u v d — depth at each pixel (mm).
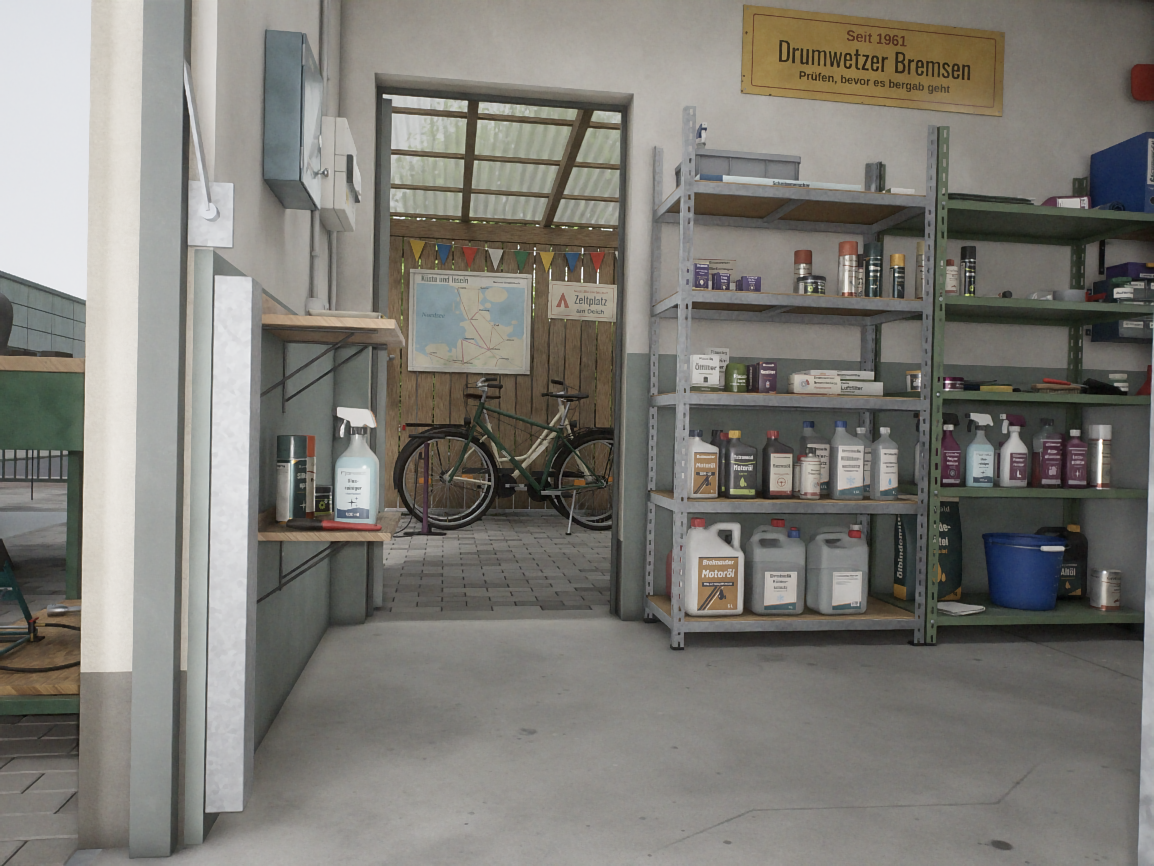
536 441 6538
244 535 1486
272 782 1736
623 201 3377
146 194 1412
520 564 4570
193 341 1465
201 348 1467
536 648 2835
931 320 2969
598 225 7306
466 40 3155
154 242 1415
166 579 1424
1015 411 3503
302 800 1656
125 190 1446
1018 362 3502
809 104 3354
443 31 3142
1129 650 2983
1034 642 3070
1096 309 3067
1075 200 3223
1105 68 3542
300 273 2343
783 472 2960
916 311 2967
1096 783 1822
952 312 3373
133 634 1418
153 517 1420
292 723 2078
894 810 1669
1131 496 3097
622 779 1789
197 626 1473
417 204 6886
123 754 1458
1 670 1885
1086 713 2286
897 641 3040
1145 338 3415
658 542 3288
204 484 1471
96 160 1439
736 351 3324
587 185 6470
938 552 3262
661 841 1523
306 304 2442
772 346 3345
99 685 1451
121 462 1451
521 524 6453
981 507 3486
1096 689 2508
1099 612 3131
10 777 1733
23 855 1427
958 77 3441
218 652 1482
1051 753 1990
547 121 5366
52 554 4558
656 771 1835
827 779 1812
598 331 6994
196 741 1475
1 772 1758
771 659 2762
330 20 2664
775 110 3334
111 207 1443
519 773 1808
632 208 3255
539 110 5287
